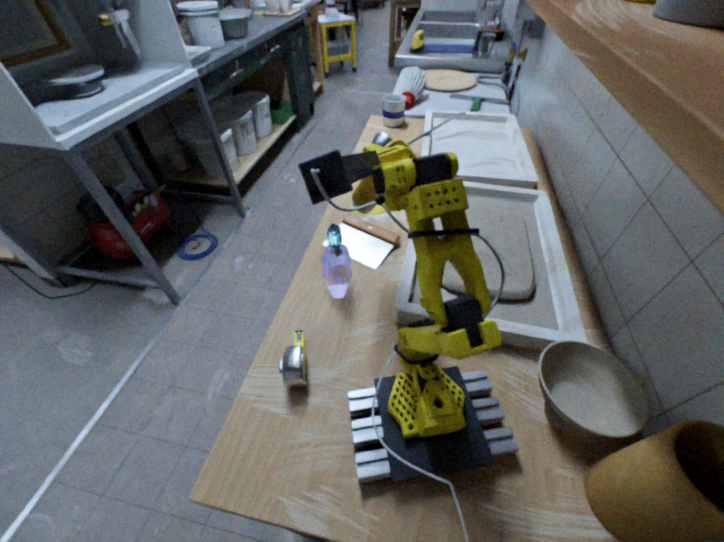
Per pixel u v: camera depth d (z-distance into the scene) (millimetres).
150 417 1297
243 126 2301
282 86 2851
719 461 331
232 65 1954
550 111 1031
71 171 1716
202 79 1722
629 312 536
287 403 500
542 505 410
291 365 479
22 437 1249
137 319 1627
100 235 1697
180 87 1487
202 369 1438
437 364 544
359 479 406
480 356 553
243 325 1598
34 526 1061
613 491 367
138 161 2107
